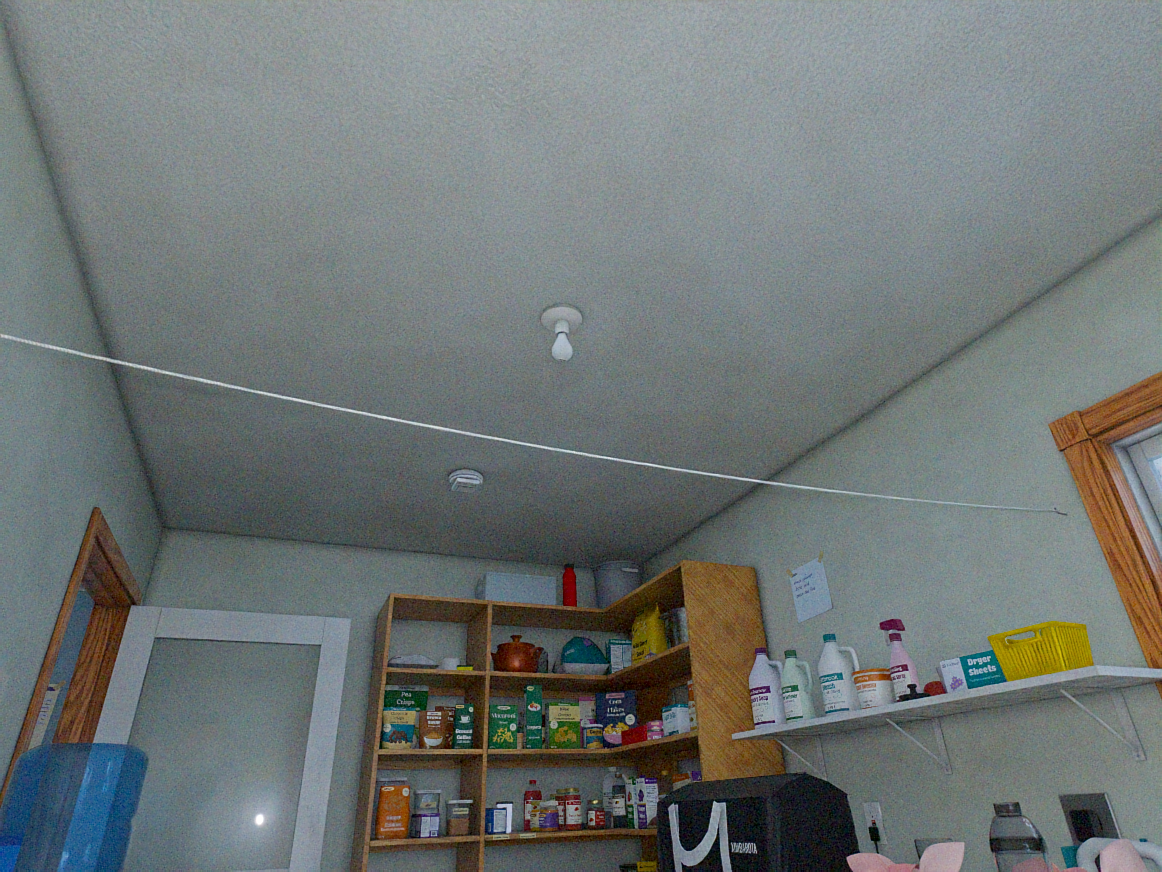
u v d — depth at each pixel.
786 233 1.693
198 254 1.690
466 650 3.514
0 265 1.318
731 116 1.401
